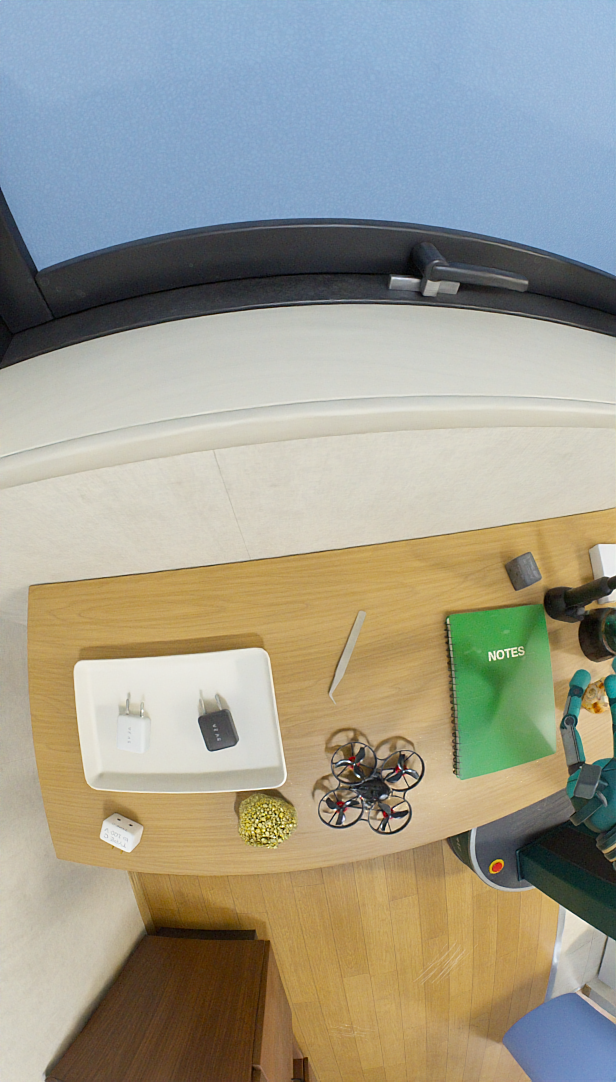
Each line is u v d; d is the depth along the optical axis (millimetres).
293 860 324
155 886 794
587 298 252
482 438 261
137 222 182
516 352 228
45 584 437
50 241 171
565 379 222
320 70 97
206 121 124
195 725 381
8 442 189
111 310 231
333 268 238
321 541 435
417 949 698
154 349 216
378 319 231
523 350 230
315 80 104
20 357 216
